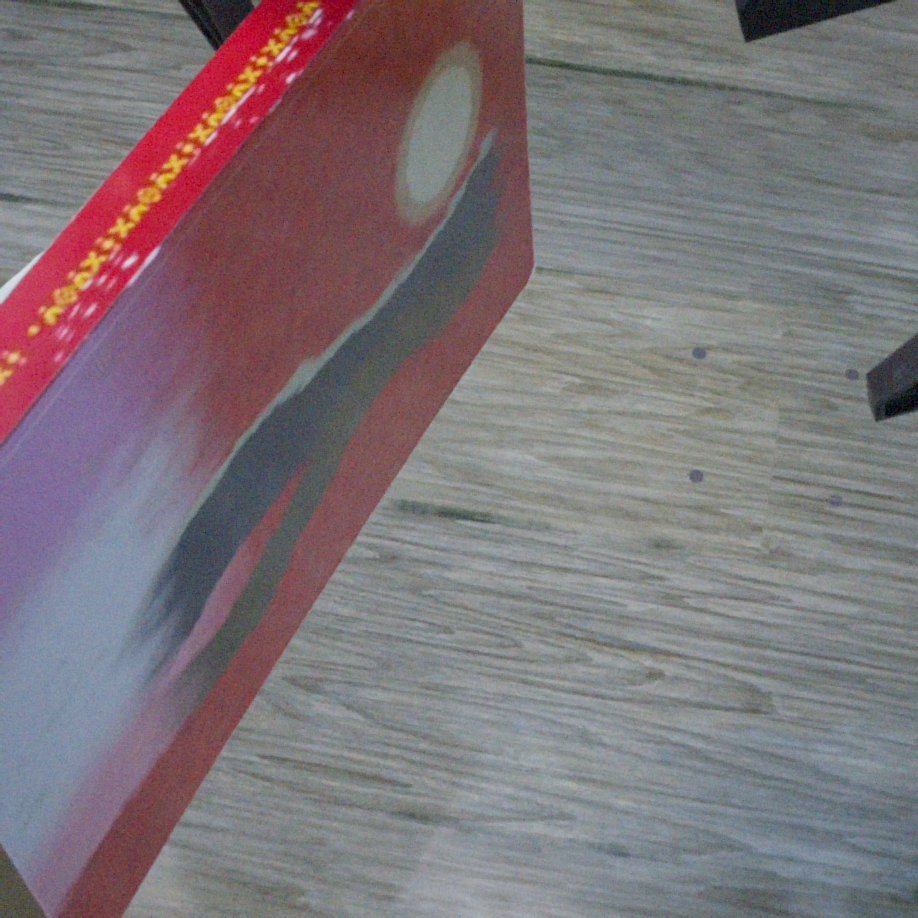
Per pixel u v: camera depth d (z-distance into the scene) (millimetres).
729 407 625
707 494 604
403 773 545
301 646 569
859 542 594
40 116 700
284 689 560
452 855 530
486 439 615
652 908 521
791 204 680
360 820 536
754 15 360
